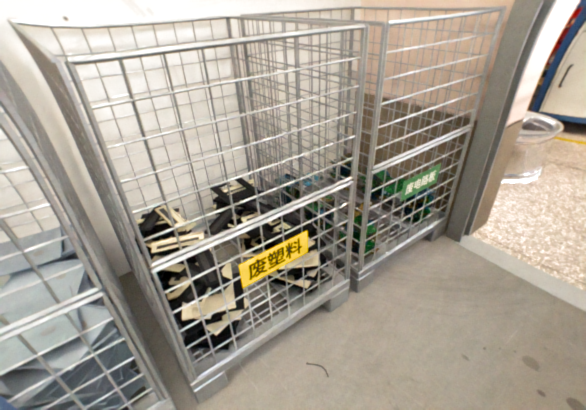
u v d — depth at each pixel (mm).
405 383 894
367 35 671
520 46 952
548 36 1019
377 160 1674
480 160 1169
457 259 1292
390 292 1161
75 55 880
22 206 982
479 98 1090
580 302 1098
